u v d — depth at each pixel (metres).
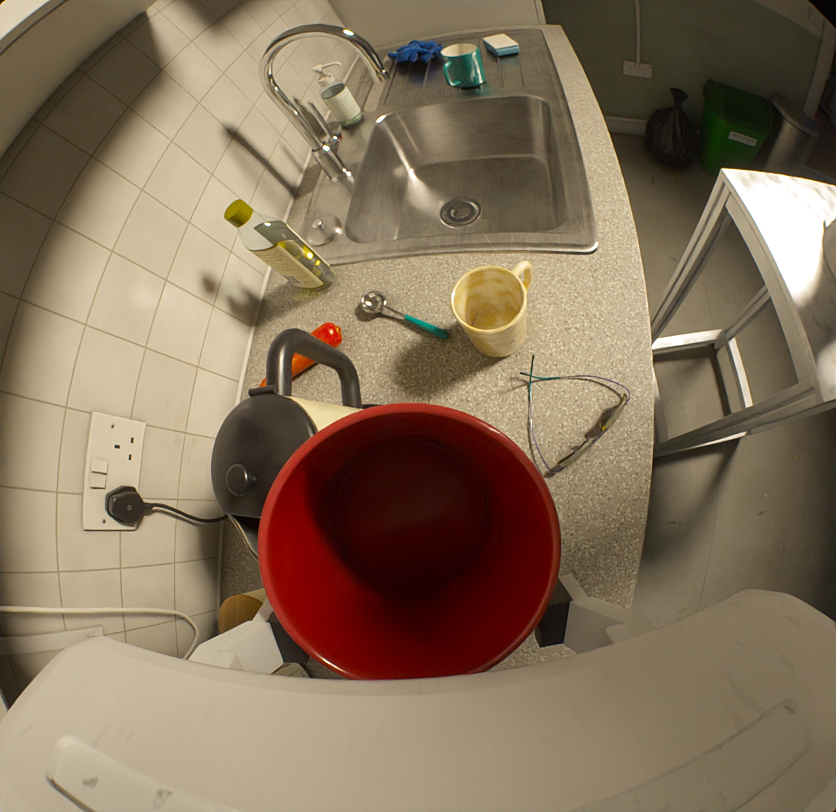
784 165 0.742
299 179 0.650
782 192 0.284
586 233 0.435
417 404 0.095
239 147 0.482
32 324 0.245
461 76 0.534
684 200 1.178
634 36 0.708
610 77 1.005
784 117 0.522
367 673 0.088
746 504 0.946
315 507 0.142
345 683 0.064
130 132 0.287
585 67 1.001
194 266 0.464
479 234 0.489
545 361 0.433
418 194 0.748
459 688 0.060
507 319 0.452
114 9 0.080
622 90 1.055
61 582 0.277
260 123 0.507
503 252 0.474
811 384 0.274
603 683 0.052
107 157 0.273
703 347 1.100
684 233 1.169
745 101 0.612
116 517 0.357
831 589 0.655
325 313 0.557
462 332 0.476
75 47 0.088
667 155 1.120
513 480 0.113
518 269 0.378
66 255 0.268
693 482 1.049
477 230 0.683
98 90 0.206
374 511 0.183
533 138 0.619
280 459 0.269
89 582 0.317
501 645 0.090
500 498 0.144
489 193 0.689
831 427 0.799
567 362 0.424
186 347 0.476
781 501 0.878
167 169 0.369
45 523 0.269
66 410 0.303
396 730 0.050
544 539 0.096
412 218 0.740
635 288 0.404
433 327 0.478
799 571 0.773
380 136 0.642
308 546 0.130
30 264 0.225
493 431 0.094
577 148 0.456
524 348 0.445
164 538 0.447
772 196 0.294
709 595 0.938
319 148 0.533
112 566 0.356
